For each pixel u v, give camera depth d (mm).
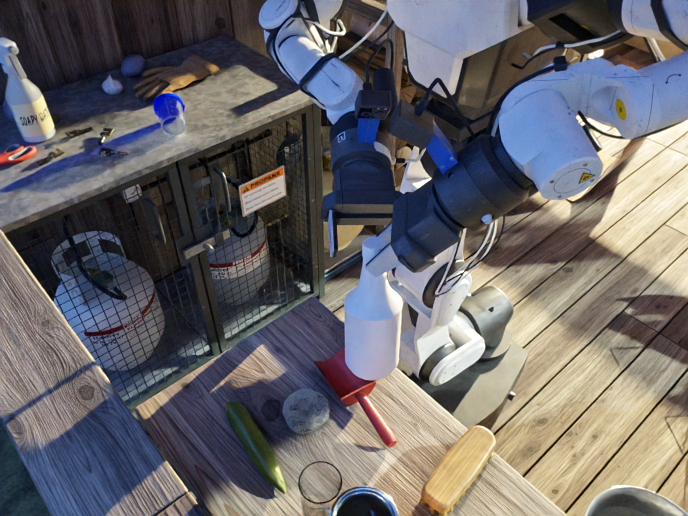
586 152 560
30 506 1671
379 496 694
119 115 1539
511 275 2340
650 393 1947
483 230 2538
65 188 1310
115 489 704
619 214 2625
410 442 930
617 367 2022
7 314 901
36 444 745
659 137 3092
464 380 1775
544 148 575
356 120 832
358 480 884
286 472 892
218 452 915
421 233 661
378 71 876
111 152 1398
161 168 1427
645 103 571
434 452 918
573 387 1962
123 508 687
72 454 736
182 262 1639
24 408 782
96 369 829
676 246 2474
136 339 1849
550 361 2038
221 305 2199
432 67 1019
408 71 1096
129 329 1806
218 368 1029
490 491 874
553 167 564
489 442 875
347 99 845
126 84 1662
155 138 1461
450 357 1629
